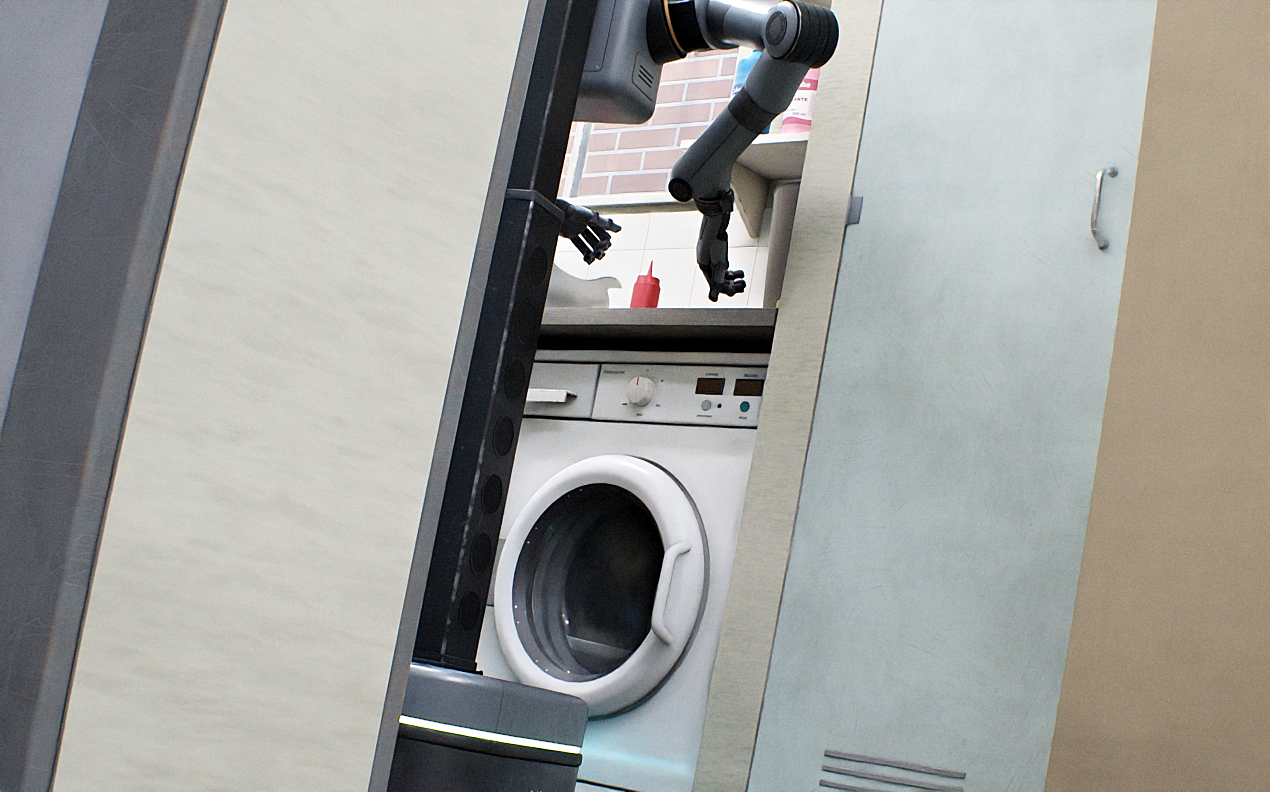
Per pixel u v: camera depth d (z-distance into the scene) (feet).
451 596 9.240
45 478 1.830
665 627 10.201
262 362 1.939
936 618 9.094
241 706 1.935
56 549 1.791
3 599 1.833
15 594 1.820
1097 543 5.246
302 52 1.956
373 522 2.060
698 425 10.612
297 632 1.987
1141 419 5.246
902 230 9.735
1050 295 9.100
